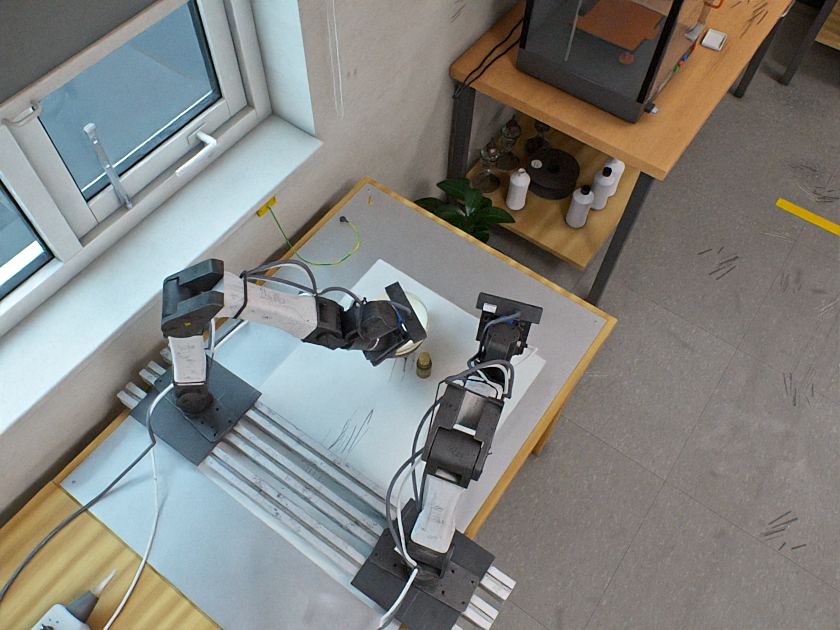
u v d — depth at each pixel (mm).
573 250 2489
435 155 2410
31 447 1445
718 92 2093
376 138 1991
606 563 2142
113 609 1312
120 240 1547
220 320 1650
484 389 1144
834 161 3049
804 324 2607
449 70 2155
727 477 2292
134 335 1537
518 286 1713
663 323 2599
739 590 2107
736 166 3024
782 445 2354
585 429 2372
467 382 1242
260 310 1176
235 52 1583
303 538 1359
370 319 1263
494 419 1043
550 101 2060
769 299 2663
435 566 1206
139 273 1502
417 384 1568
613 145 1970
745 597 2097
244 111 1697
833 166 3034
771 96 3262
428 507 1121
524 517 2211
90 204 1458
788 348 2552
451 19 1993
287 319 1211
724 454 2333
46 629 1218
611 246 2293
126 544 1377
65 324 1432
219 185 1637
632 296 2660
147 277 1497
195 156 1561
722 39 2219
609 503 2240
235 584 1339
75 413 1507
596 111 2041
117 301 1464
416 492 1250
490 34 2217
